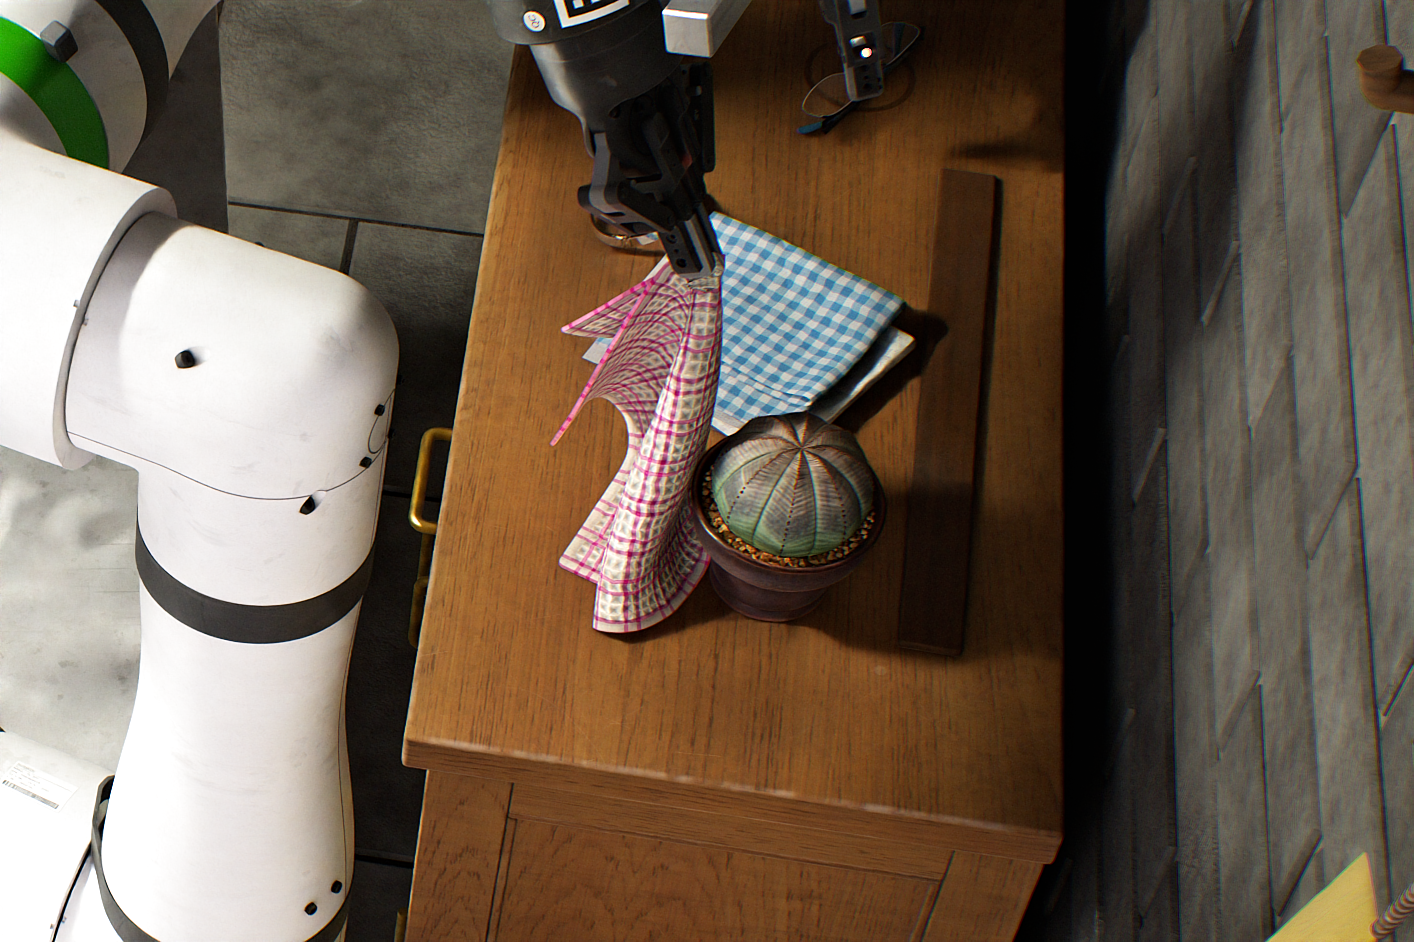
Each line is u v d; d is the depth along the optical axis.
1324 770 1.362
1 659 1.973
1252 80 1.704
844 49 1.975
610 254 2.036
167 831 1.474
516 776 1.806
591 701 1.813
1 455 2.079
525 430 1.943
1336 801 1.336
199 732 1.419
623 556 1.815
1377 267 1.399
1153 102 1.980
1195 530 1.682
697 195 1.707
